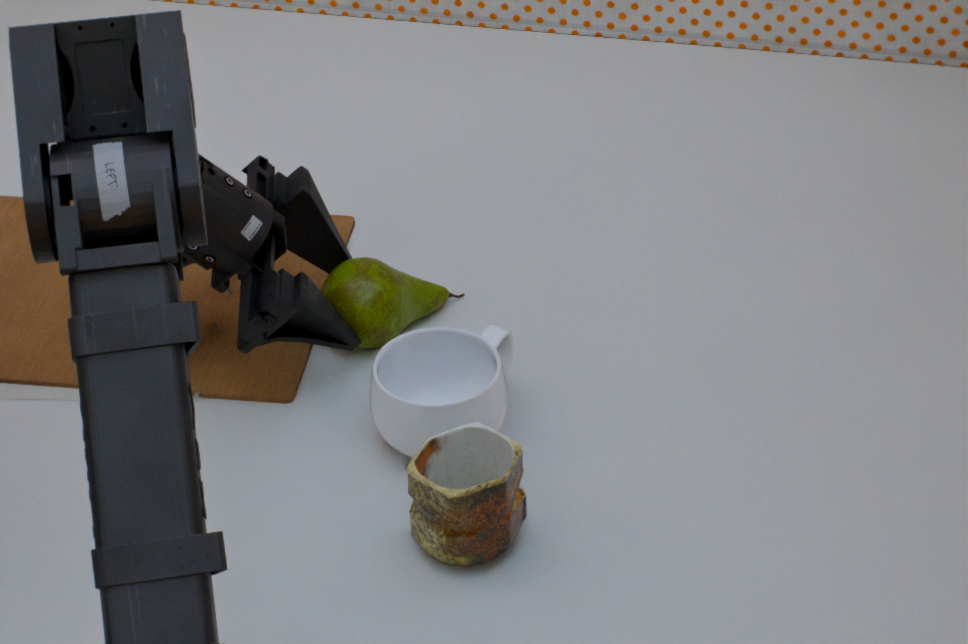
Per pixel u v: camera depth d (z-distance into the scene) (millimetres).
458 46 1724
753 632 1173
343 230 1505
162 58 1013
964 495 1260
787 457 1294
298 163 1586
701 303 1426
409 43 1731
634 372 1367
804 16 1678
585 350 1388
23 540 1254
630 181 1552
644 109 1634
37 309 1438
